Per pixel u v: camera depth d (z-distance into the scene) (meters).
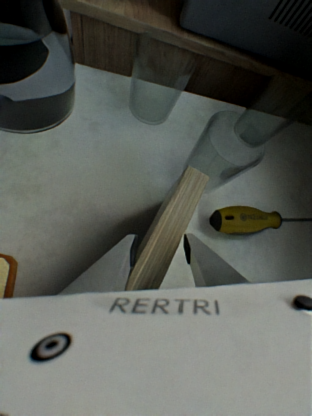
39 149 0.264
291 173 0.403
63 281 0.226
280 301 0.072
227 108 0.405
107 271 0.118
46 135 0.272
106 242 0.253
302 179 0.408
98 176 0.277
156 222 0.186
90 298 0.071
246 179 0.360
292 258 0.337
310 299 0.070
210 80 0.548
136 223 0.273
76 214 0.253
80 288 0.101
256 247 0.321
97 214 0.261
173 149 0.331
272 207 0.359
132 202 0.281
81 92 0.311
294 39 0.457
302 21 0.424
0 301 0.068
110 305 0.068
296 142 0.440
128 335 0.056
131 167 0.297
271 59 0.499
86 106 0.306
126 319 0.062
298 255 0.343
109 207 0.269
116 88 0.334
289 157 0.417
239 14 0.410
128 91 0.340
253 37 0.451
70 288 0.101
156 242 0.169
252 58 0.492
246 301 0.071
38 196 0.245
